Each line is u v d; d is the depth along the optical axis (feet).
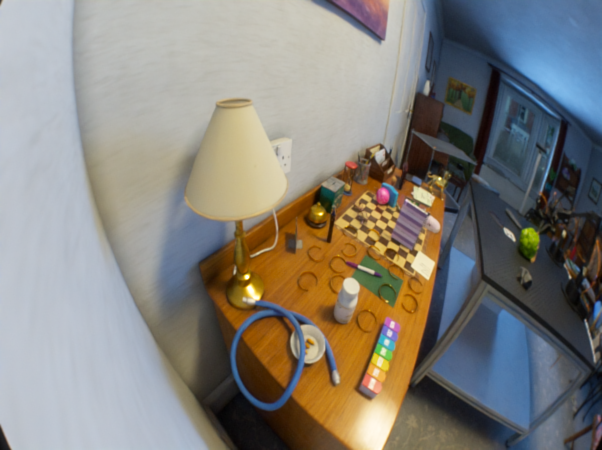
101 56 0.606
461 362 2.837
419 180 4.182
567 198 6.740
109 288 0.640
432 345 3.964
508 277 1.864
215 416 2.455
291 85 1.927
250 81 1.542
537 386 2.255
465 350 3.008
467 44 9.957
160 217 1.290
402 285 2.045
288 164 2.165
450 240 5.381
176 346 1.739
